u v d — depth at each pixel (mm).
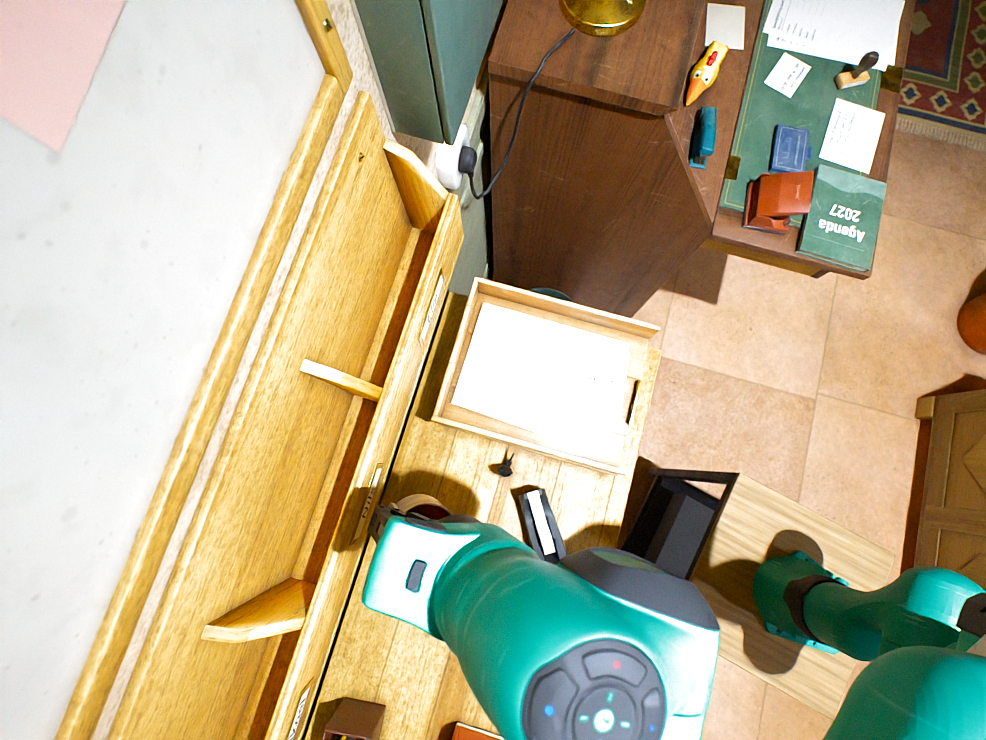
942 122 1867
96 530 253
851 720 317
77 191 194
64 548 236
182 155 239
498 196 1074
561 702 202
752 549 989
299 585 533
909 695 297
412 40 381
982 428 1419
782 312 1737
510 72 713
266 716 526
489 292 824
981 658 310
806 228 960
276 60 287
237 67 258
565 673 204
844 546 990
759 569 978
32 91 168
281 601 478
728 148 1012
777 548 990
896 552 1587
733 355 1709
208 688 428
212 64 241
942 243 1783
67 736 265
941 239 1786
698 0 723
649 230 1031
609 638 214
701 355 1709
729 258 1775
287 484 471
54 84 174
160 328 257
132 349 242
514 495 846
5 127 164
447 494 847
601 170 883
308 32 308
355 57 394
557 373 800
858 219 963
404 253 622
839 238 956
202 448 308
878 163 1005
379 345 600
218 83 249
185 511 341
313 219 390
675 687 239
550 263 1336
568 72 701
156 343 257
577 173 912
